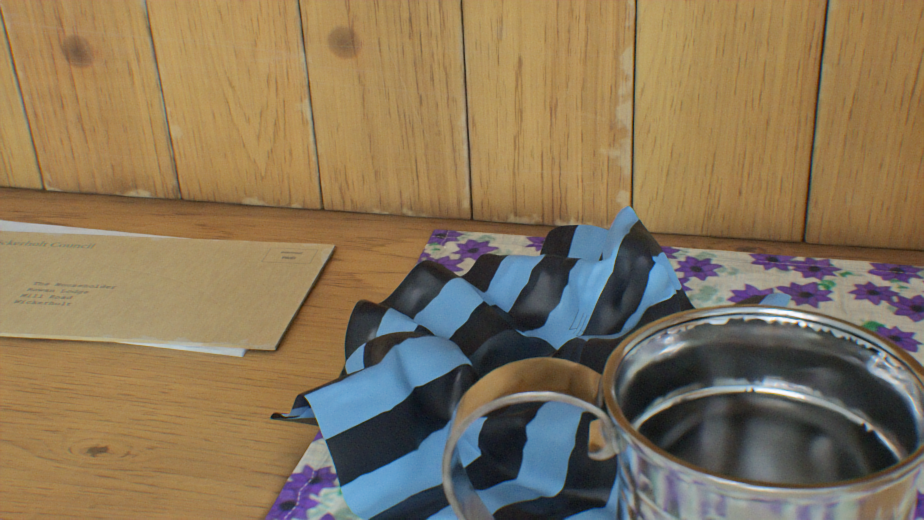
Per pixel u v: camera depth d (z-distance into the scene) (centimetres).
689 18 63.9
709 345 39.4
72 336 62.7
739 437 41.0
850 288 63.7
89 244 71.8
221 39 71.3
